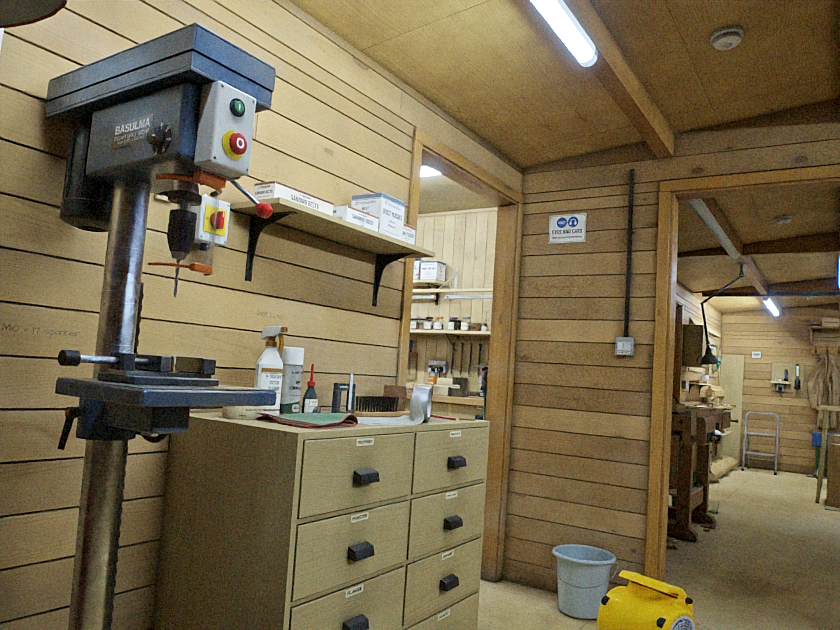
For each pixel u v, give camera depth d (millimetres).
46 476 1425
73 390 1102
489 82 2586
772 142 2864
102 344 1264
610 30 2230
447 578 1970
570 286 3315
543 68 2482
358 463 1616
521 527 3317
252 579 1472
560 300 3336
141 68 1187
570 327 3291
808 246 5046
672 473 5198
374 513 1673
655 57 2408
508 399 3374
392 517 1740
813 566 3951
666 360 3012
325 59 2186
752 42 2307
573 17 1947
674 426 4148
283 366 1902
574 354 3264
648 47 2339
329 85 2205
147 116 1192
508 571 3329
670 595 2404
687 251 5545
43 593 1418
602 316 3207
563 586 2895
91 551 1230
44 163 1415
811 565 3972
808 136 2787
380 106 2448
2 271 1345
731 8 2104
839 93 2697
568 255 3339
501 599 3044
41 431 1416
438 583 1943
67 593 1464
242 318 1896
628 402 3091
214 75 1144
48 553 1428
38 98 1405
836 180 2708
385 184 2480
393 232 2245
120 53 1232
